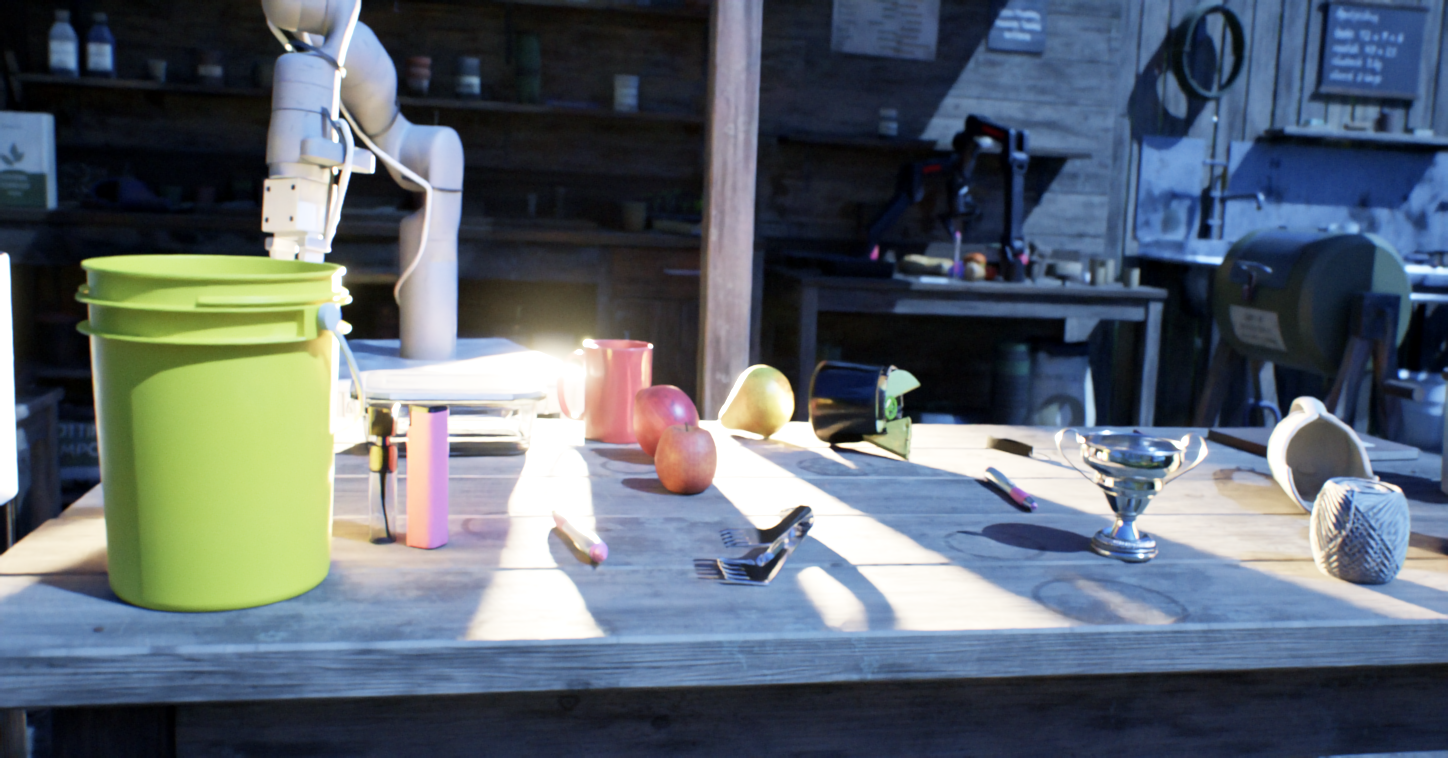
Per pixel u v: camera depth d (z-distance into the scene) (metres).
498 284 4.502
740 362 2.298
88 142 4.179
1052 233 4.891
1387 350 2.841
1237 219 5.129
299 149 1.347
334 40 1.367
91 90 4.156
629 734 0.900
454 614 0.848
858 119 4.678
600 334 3.986
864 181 4.714
